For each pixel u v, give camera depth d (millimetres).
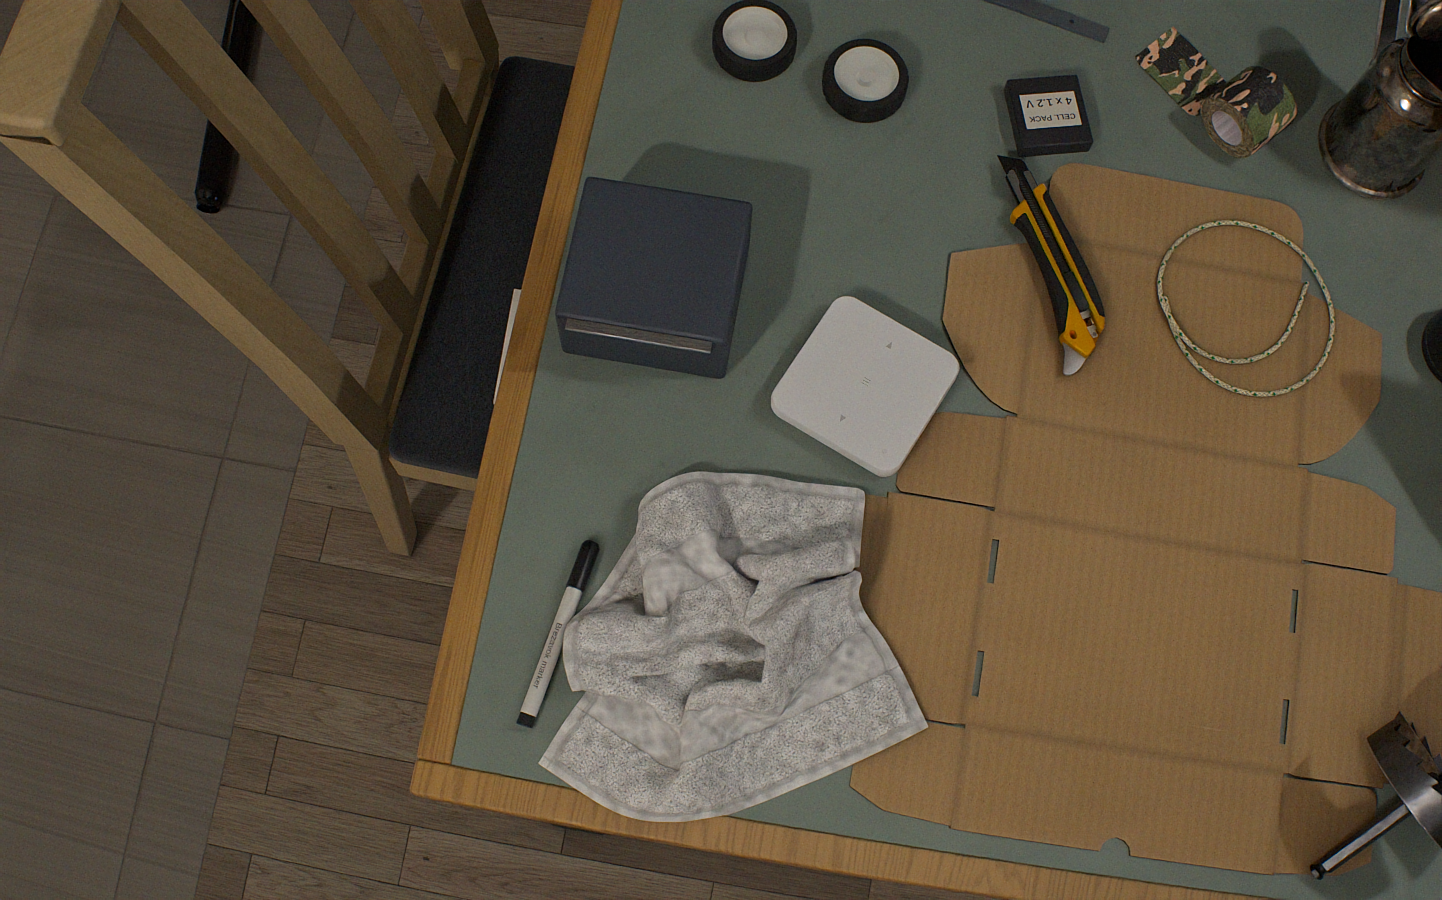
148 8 949
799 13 1232
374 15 1243
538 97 1519
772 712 1038
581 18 2074
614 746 1053
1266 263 1171
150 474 1875
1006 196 1186
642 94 1207
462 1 1411
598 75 1211
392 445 1415
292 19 1115
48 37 880
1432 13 1041
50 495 1864
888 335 1127
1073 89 1197
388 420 1460
